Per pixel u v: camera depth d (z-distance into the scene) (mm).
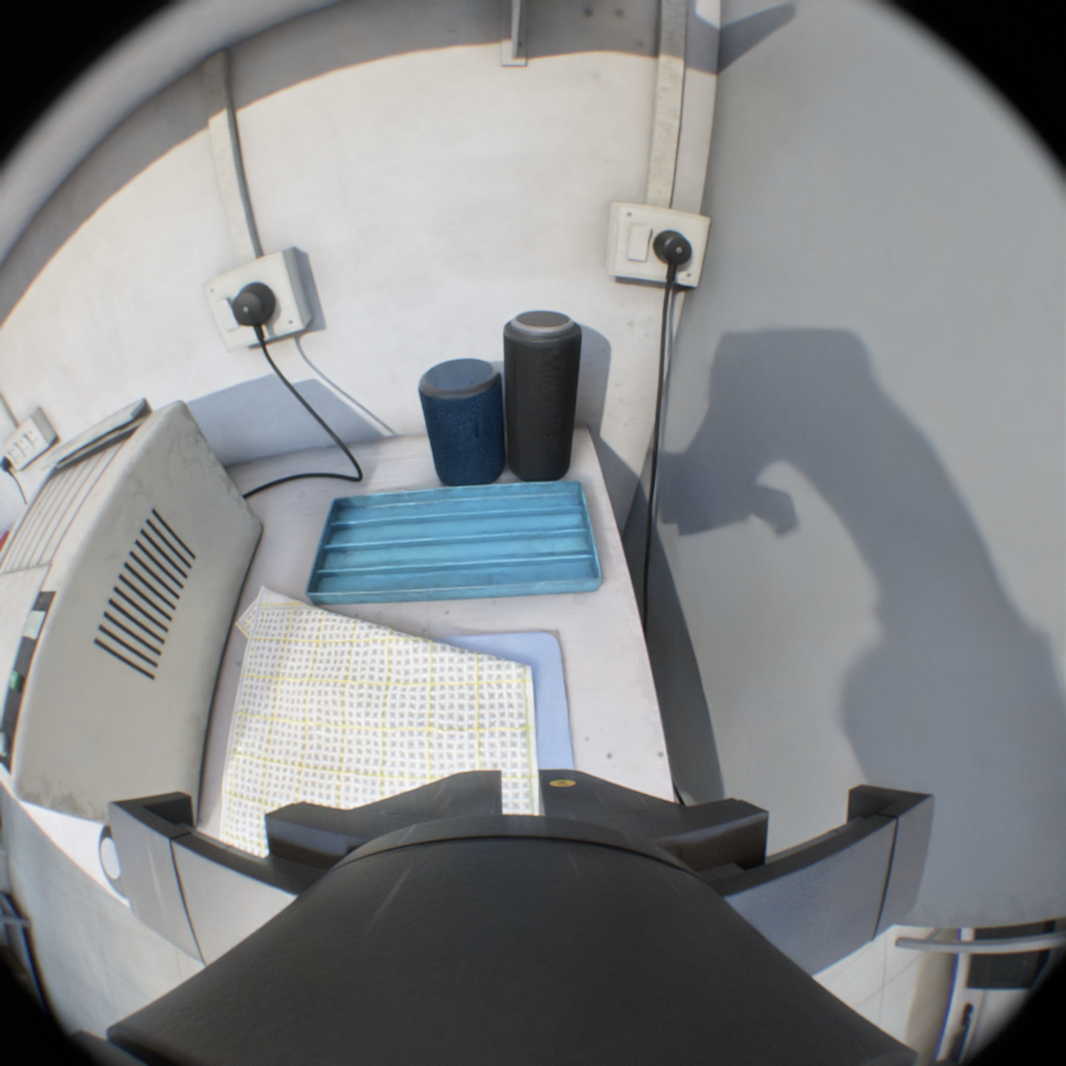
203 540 282
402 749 260
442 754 259
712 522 379
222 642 300
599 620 342
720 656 369
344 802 236
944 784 92
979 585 92
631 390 473
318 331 358
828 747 196
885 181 70
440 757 258
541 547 384
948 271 66
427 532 394
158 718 194
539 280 347
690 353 374
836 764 185
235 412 418
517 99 174
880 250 103
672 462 469
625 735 282
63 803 73
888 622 155
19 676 72
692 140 200
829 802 182
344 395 438
